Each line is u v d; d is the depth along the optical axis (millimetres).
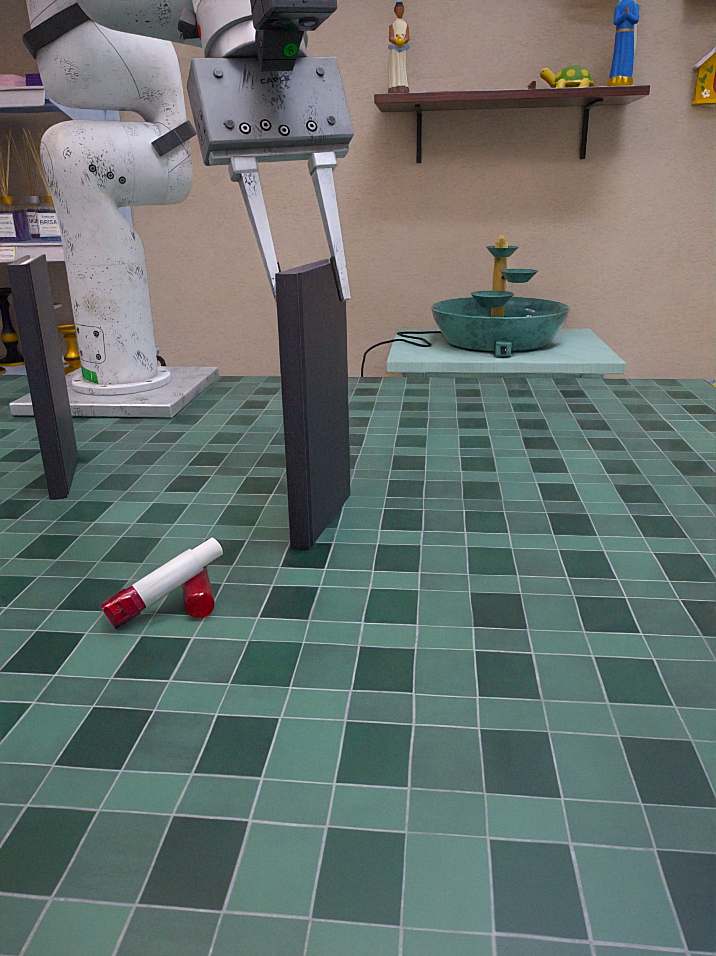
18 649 439
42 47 821
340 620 462
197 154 1952
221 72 502
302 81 523
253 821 316
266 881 289
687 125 1809
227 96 504
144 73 857
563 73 1681
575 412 875
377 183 1931
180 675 413
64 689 403
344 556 543
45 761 352
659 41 1753
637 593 486
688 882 285
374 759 349
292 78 521
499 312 1828
